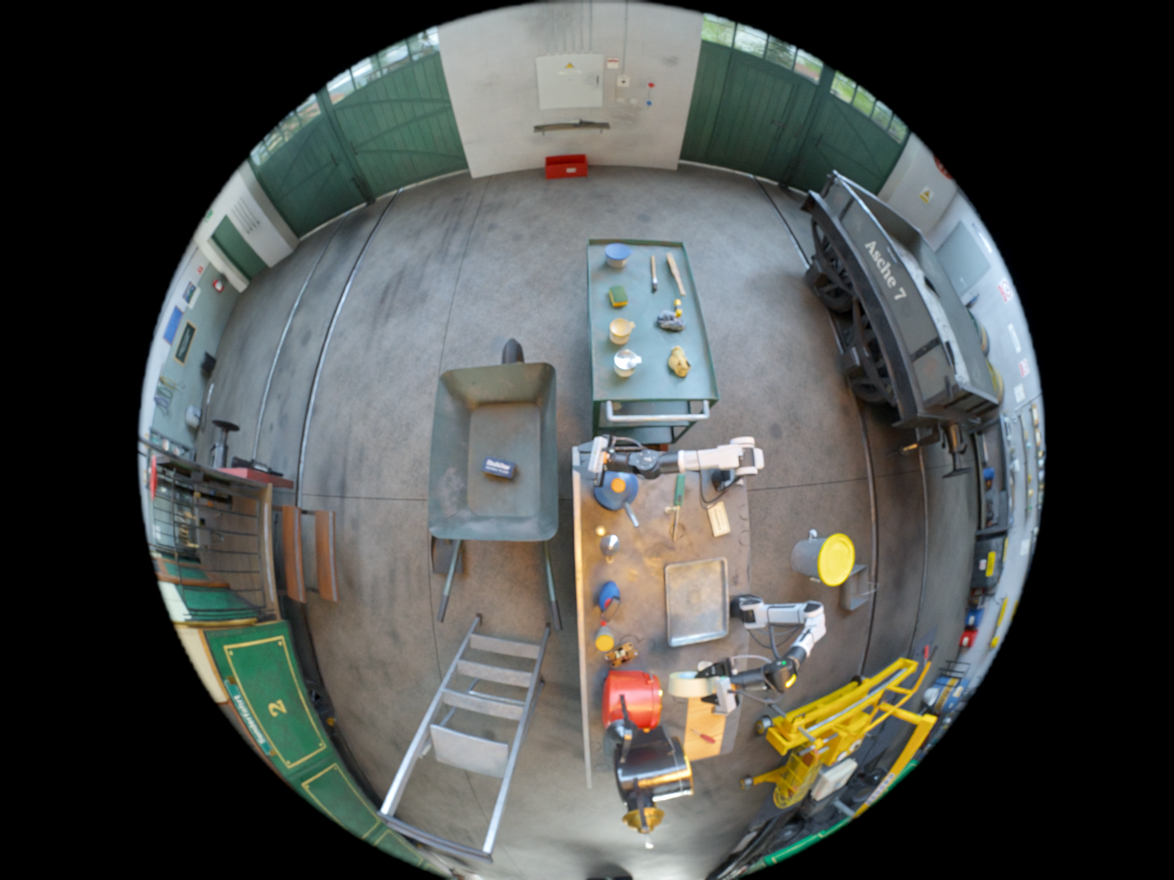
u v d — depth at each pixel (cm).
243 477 106.2
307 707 95.6
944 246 171.0
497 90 155.6
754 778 136.6
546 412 163.9
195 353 183.1
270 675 77.4
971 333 111.9
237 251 191.3
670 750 69.9
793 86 99.0
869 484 200.8
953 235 128.3
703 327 131.0
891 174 151.7
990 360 150.7
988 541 142.7
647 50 102.5
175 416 144.9
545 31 69.7
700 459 79.3
